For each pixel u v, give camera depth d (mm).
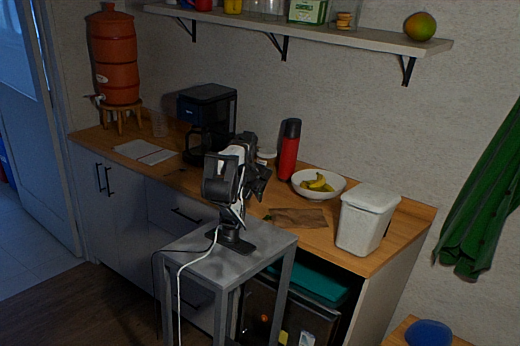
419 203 1764
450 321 1933
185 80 2331
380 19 1559
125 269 2819
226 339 2104
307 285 1868
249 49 1978
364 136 1803
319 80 1822
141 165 2165
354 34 1498
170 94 2457
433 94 1556
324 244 1643
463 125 1538
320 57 1773
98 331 2613
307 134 1981
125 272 2839
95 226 2822
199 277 1447
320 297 1846
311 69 1823
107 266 3107
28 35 2240
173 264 1510
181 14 1890
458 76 1479
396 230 1722
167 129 2546
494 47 1376
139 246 2556
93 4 2254
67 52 2281
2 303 2799
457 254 1676
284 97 1972
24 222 3553
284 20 1705
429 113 1594
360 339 1897
